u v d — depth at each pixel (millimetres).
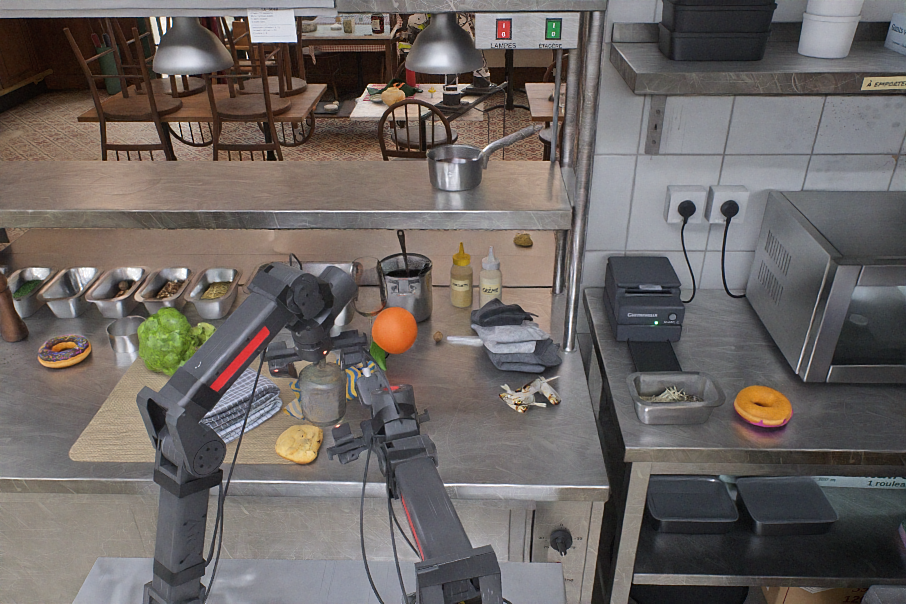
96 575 1198
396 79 4134
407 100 3463
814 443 1309
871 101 1581
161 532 972
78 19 6985
